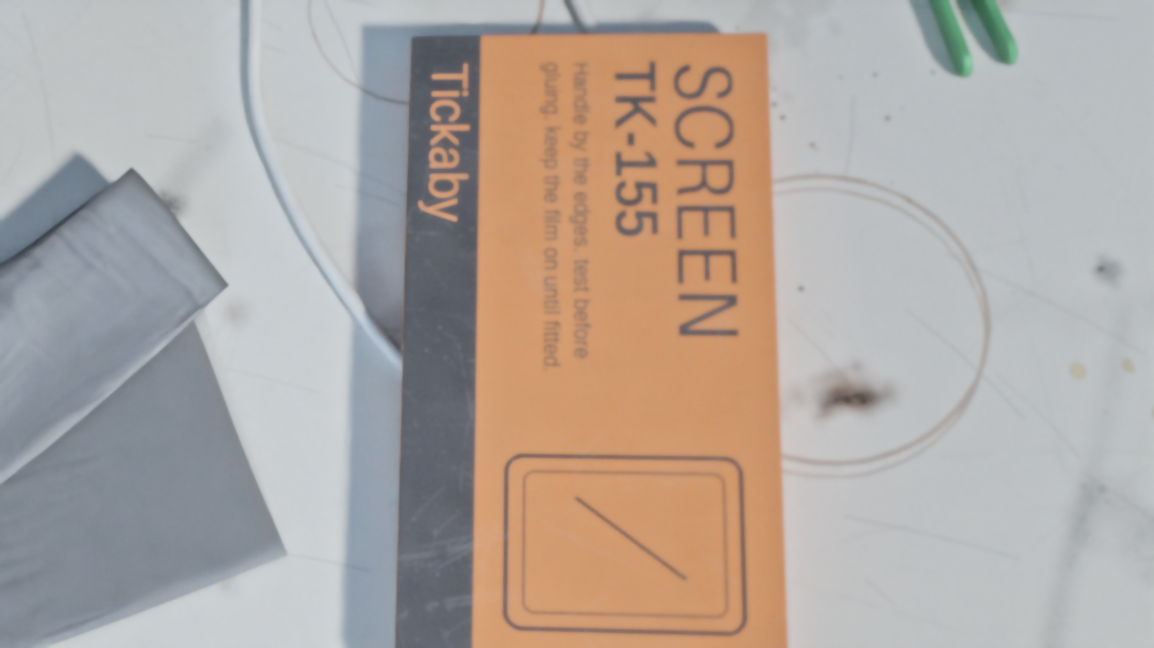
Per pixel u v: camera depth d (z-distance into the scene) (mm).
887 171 646
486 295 630
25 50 694
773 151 652
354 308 648
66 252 650
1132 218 632
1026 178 640
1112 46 650
